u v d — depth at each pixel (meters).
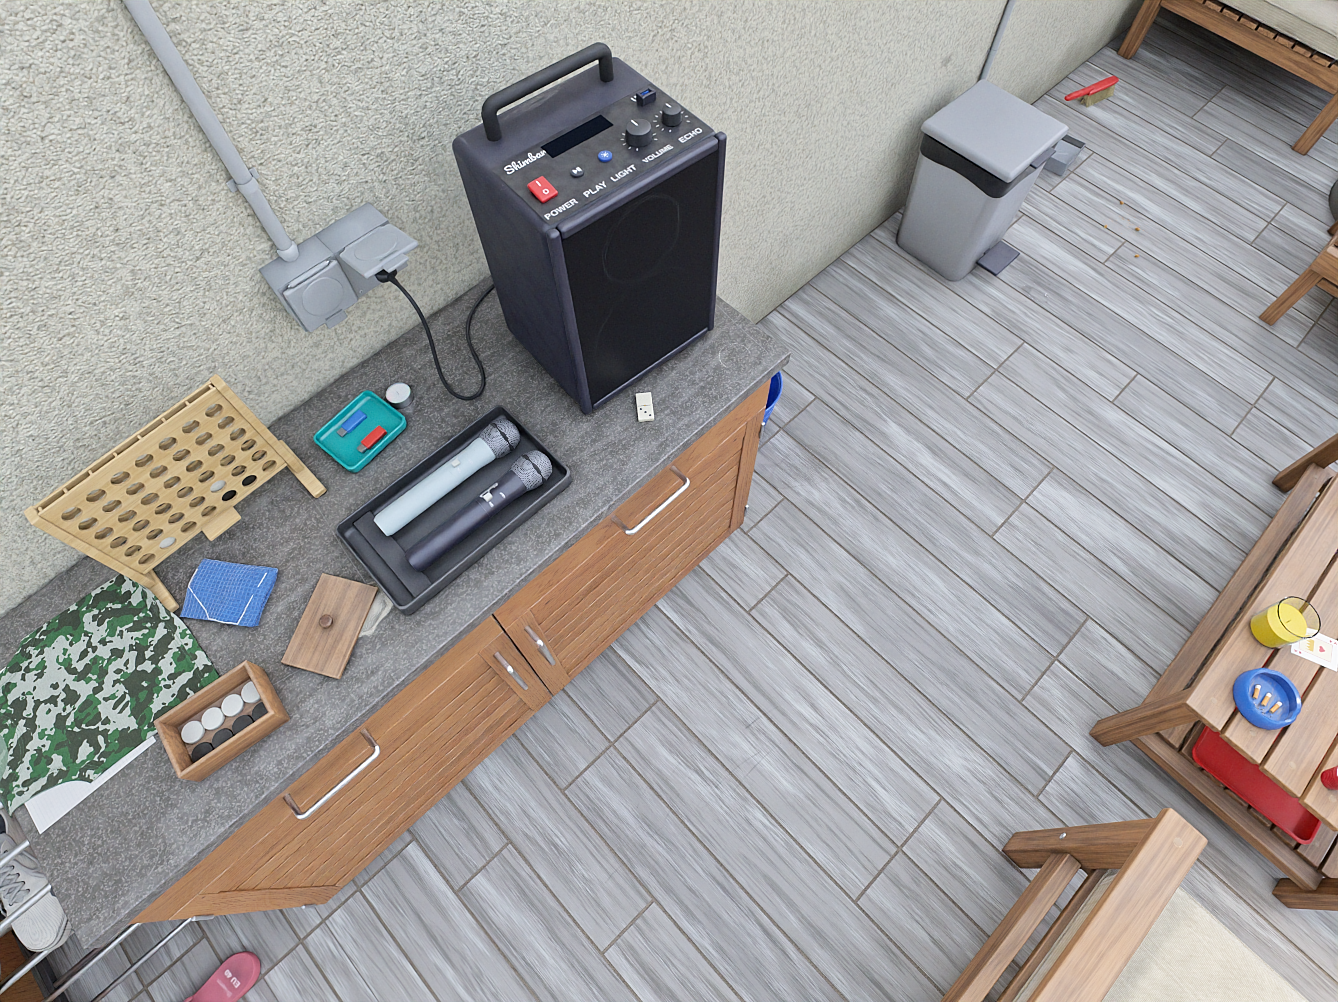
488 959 1.506
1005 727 1.701
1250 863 1.563
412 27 0.887
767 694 1.741
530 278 0.943
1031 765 1.663
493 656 1.200
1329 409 2.076
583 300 0.923
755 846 1.598
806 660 1.775
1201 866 1.563
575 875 1.575
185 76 0.730
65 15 0.642
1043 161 1.920
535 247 0.860
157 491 0.921
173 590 1.020
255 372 1.061
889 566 1.879
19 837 1.145
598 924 1.534
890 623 1.813
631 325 1.035
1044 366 2.146
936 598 1.840
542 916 1.541
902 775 1.658
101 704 0.947
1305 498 1.796
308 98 0.855
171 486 0.948
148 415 0.980
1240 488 1.966
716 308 1.229
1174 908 1.187
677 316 1.099
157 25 0.683
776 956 1.505
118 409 0.942
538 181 0.830
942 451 2.024
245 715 0.932
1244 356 2.162
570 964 1.501
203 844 0.876
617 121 0.886
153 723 0.936
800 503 1.959
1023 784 1.645
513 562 1.035
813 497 1.966
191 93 0.744
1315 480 1.818
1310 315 2.228
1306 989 1.454
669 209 0.908
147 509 0.926
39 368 0.834
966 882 1.560
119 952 1.508
